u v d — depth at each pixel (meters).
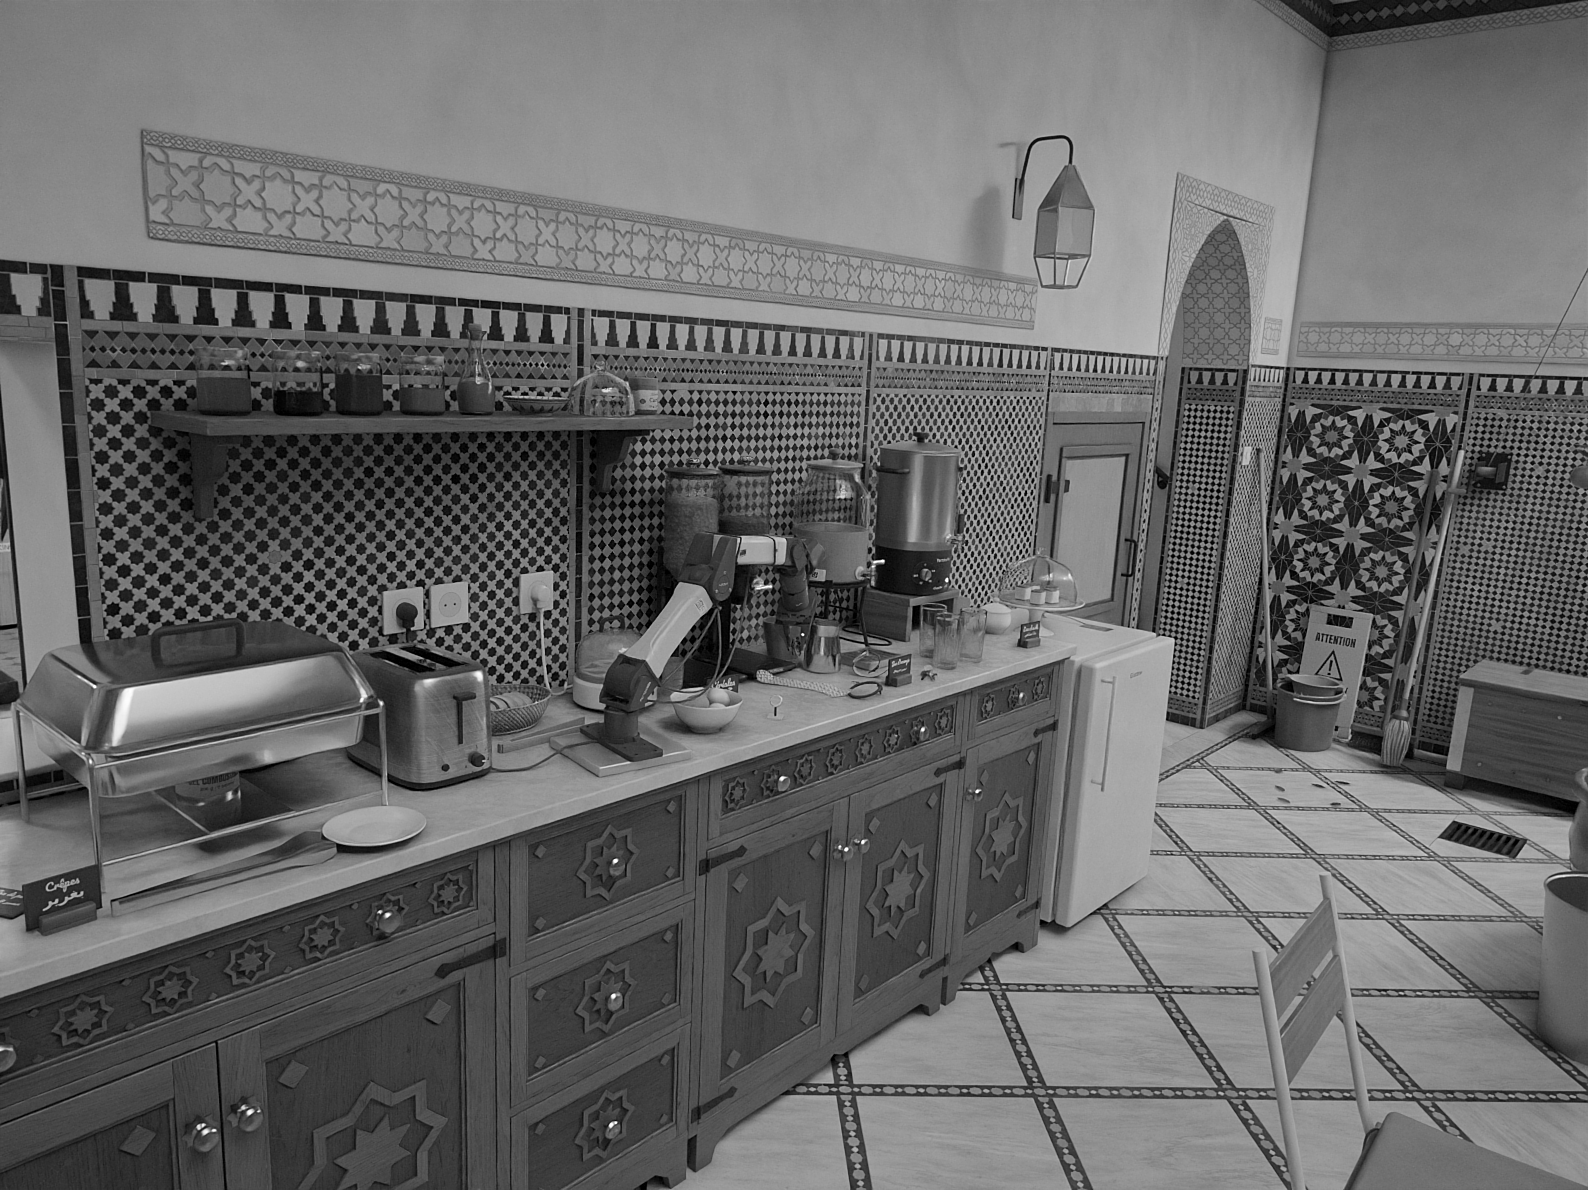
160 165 1.769
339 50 1.943
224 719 1.573
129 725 1.488
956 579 3.643
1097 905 3.463
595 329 2.433
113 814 1.743
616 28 2.349
